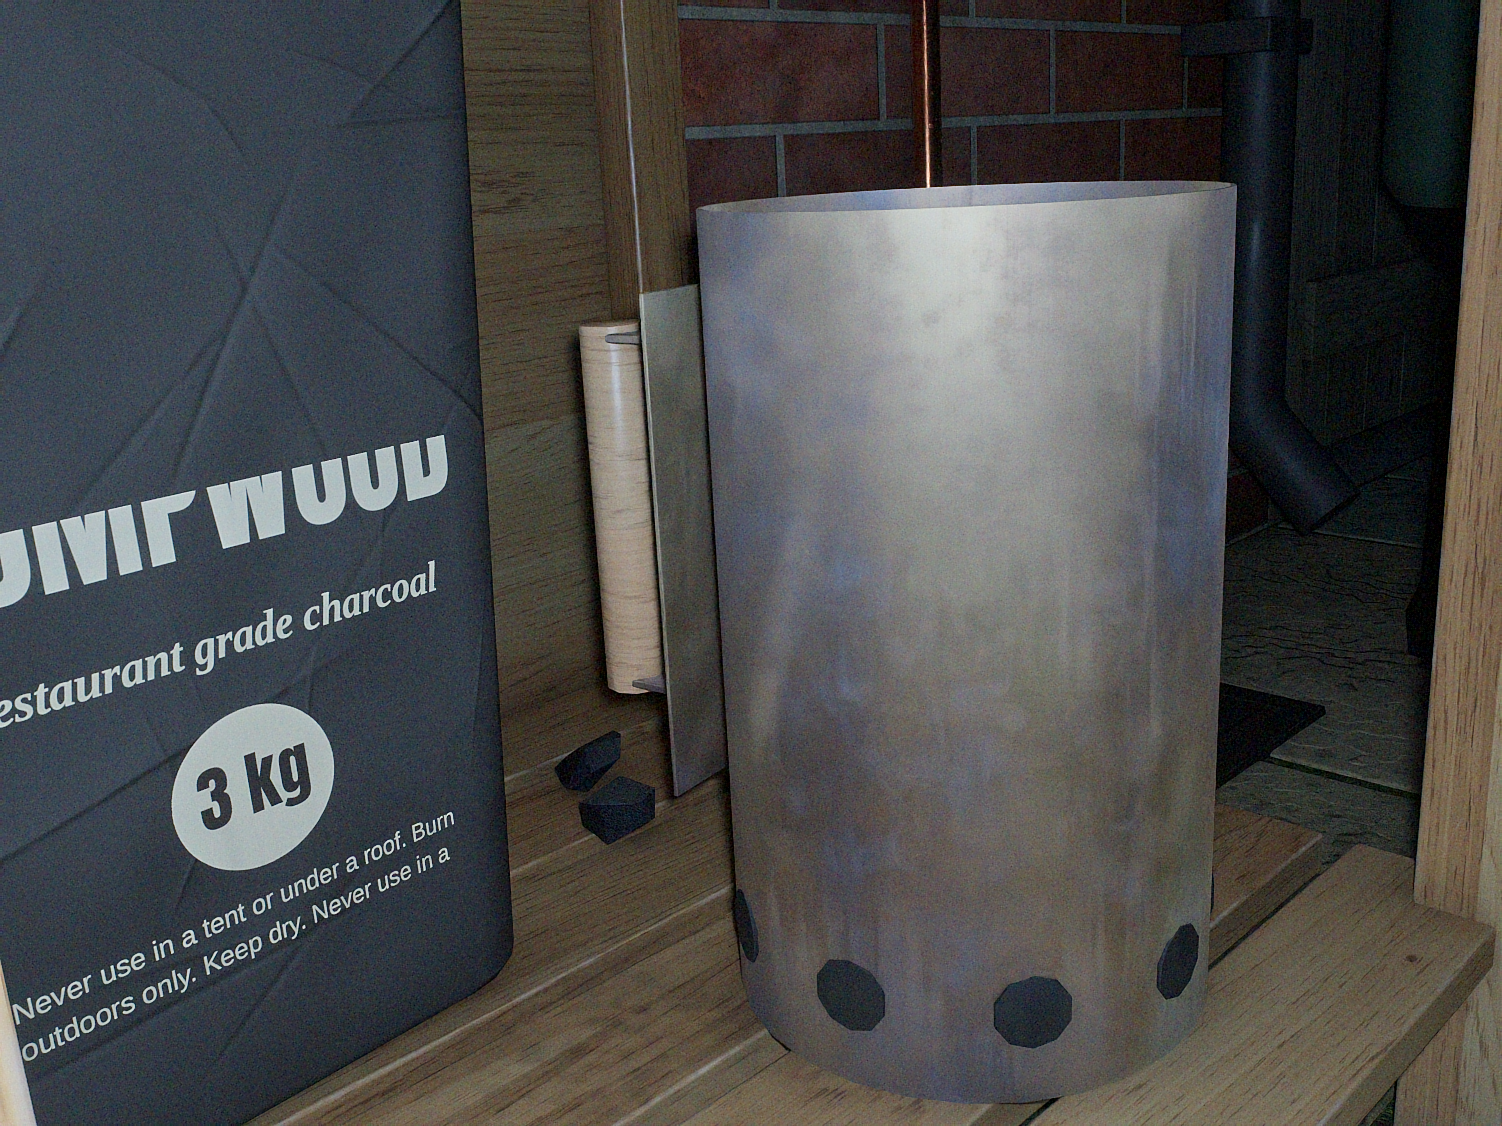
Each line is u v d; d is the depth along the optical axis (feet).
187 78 1.415
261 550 1.565
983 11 3.805
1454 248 3.714
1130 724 1.567
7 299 1.322
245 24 1.451
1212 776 1.733
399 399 1.668
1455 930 1.952
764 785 1.704
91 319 1.384
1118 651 1.538
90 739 1.453
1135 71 4.360
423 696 1.767
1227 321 1.582
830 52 3.424
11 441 1.346
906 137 3.664
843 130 3.497
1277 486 4.666
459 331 1.722
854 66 3.490
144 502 1.455
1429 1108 2.081
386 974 1.794
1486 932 1.943
